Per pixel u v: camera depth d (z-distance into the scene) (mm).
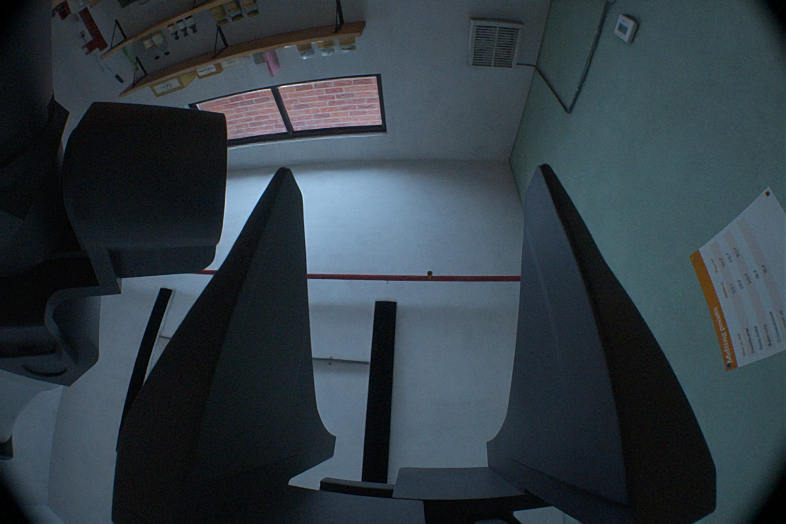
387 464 1145
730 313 404
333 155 2251
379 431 1212
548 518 946
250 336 53
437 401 1321
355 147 2172
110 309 1718
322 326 1577
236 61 1377
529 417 66
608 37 768
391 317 1517
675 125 560
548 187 57
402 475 94
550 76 1307
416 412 1301
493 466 97
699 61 415
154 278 1842
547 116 1414
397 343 1497
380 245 1837
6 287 54
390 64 1575
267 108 2878
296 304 74
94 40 927
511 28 1297
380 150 2188
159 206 76
